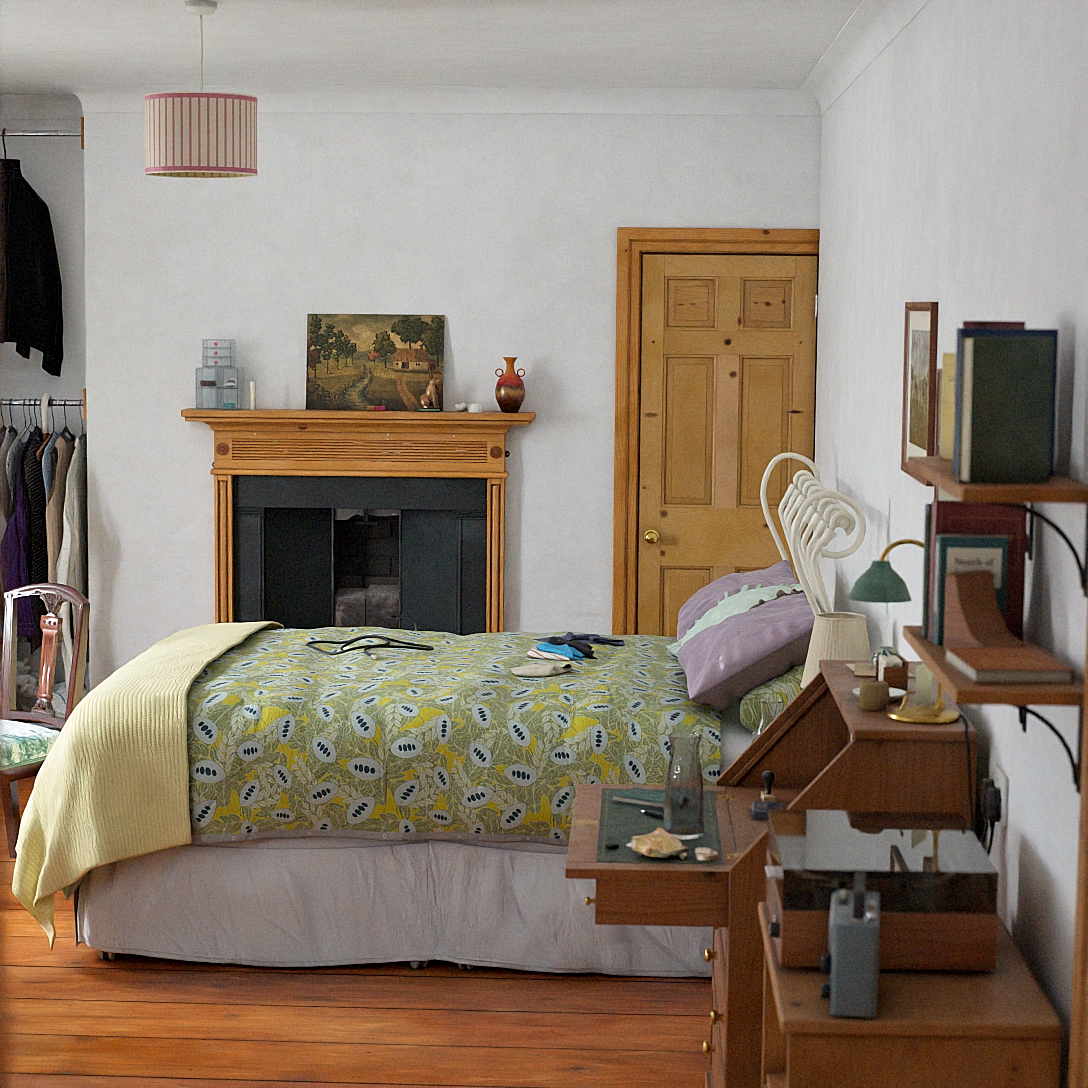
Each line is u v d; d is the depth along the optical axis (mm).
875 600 4177
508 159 8417
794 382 8456
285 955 6115
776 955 3593
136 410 8583
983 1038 3265
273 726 6053
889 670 4540
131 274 8529
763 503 7471
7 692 7198
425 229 8459
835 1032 3266
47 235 8743
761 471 8501
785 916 3487
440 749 6013
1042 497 3170
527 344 8487
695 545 8539
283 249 8492
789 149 8365
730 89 8280
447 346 8502
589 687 6259
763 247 8397
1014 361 3238
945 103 4895
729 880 4192
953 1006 3335
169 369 8560
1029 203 3808
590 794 4860
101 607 8671
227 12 6227
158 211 8499
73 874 5991
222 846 6125
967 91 4560
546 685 6280
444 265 8470
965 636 3524
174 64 7612
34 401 8655
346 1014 5750
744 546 8531
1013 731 3899
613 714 6068
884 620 5986
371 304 8499
